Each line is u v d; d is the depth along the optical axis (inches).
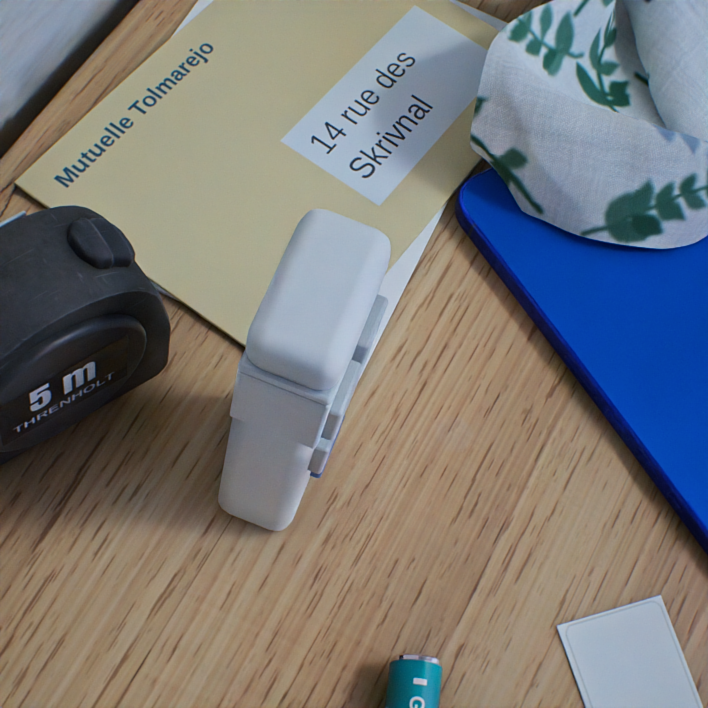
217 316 15.15
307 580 14.04
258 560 14.05
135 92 16.41
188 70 16.71
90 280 12.34
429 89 17.21
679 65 17.54
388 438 14.97
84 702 13.04
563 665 14.07
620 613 14.42
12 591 13.43
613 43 18.09
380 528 14.45
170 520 14.09
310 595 13.97
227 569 13.95
